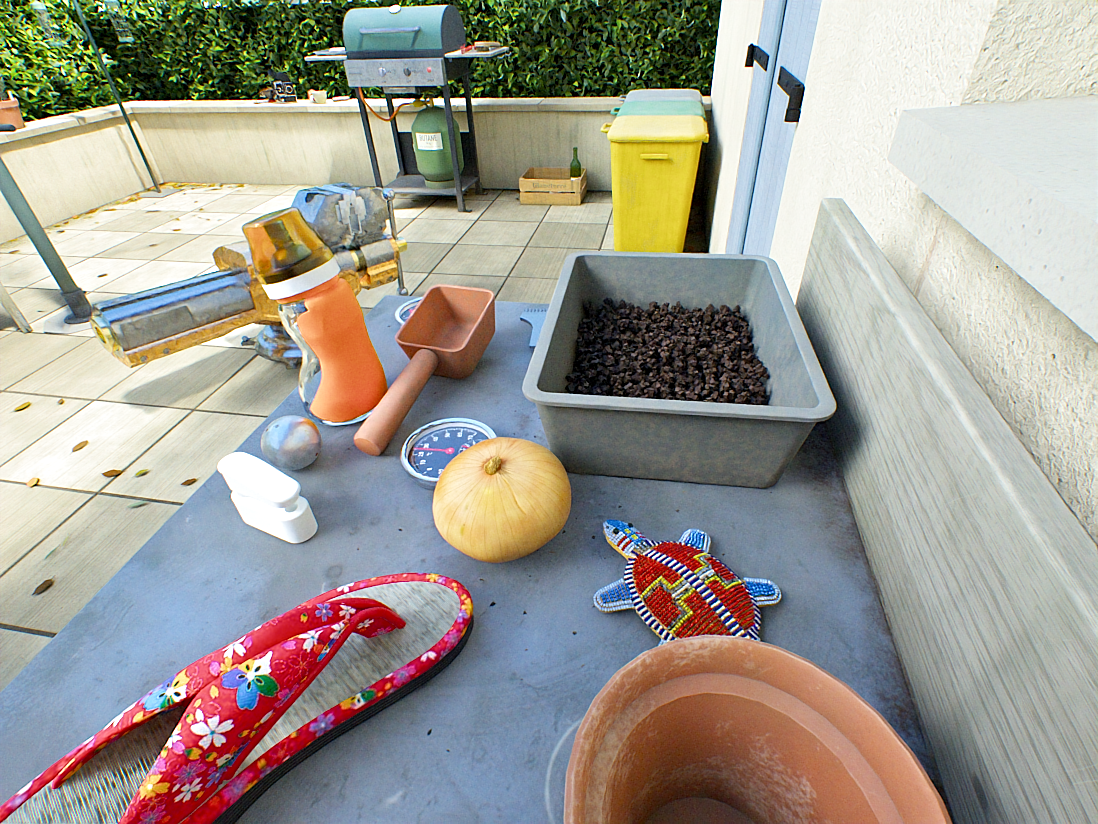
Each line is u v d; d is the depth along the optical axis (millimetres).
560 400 363
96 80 4502
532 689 297
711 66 3812
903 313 346
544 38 3832
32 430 1892
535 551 370
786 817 224
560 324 466
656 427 375
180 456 1756
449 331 581
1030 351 348
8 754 280
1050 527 210
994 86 448
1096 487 288
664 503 400
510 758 270
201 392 2039
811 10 1028
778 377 439
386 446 450
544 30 3811
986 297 399
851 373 415
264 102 4083
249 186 4307
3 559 1448
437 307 572
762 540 370
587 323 552
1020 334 359
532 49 3771
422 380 486
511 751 273
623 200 2618
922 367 307
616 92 4012
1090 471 293
